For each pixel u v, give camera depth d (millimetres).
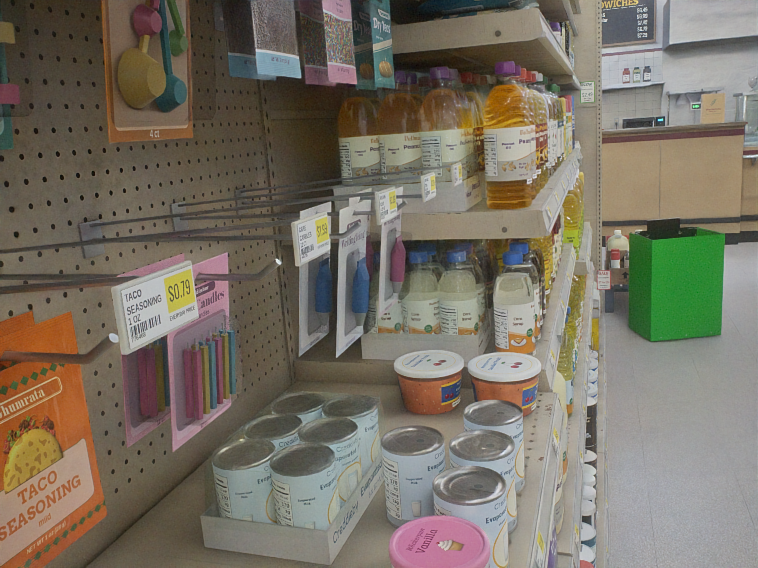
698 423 2936
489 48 1221
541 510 830
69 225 814
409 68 1567
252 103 1172
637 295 4099
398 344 1266
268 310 1227
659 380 3429
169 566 771
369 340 1282
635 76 8901
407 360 1162
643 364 3660
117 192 845
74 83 776
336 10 821
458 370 1113
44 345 393
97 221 807
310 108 1406
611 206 6738
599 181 3992
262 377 1205
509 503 775
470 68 1648
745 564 2021
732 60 8752
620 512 2331
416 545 614
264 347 1212
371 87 1046
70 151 770
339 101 1562
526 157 1131
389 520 822
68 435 407
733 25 7827
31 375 384
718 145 6335
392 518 813
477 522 673
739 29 7818
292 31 704
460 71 1721
